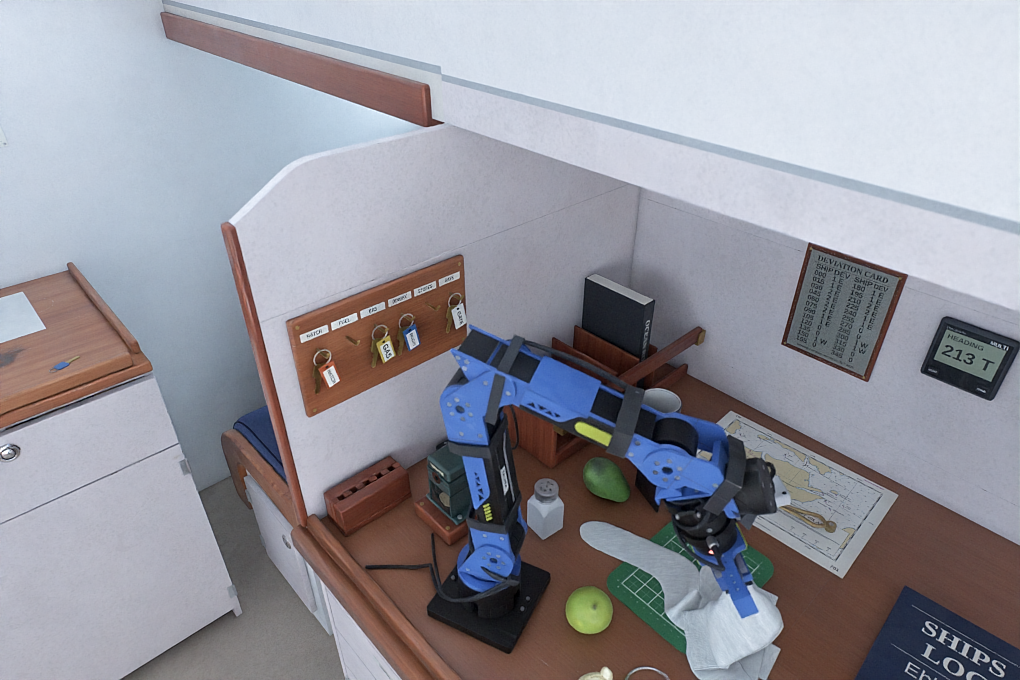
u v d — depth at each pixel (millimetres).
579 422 725
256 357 929
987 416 1061
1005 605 1005
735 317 1348
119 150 1725
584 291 1395
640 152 755
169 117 1775
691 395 1435
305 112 2030
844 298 1158
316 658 1810
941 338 1053
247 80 1874
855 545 1096
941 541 1107
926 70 522
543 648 942
